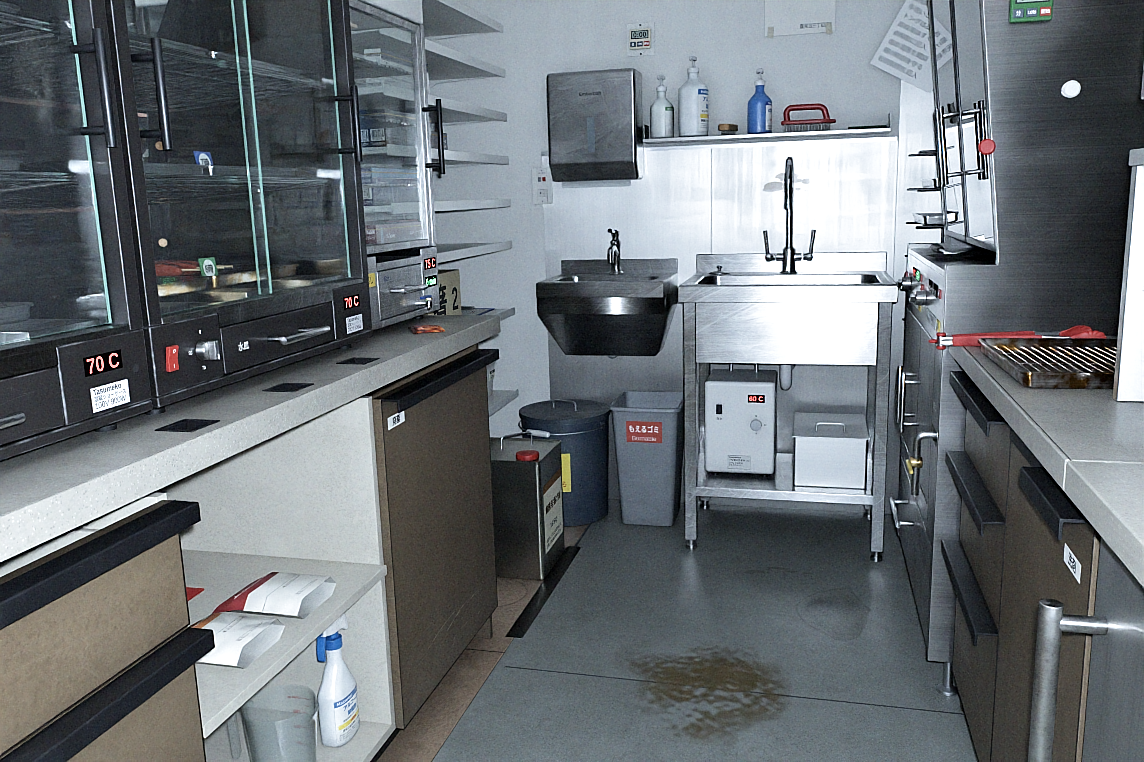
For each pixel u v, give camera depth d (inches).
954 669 73.63
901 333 115.76
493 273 127.83
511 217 125.64
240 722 69.29
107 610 39.25
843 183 114.08
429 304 78.81
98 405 42.15
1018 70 66.02
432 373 72.87
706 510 123.82
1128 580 33.63
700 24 114.75
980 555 63.60
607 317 112.42
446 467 75.73
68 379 40.44
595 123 115.08
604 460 120.59
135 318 44.38
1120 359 46.92
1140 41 63.81
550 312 113.68
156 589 42.18
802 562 105.61
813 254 116.04
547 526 103.51
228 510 68.36
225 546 69.06
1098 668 36.85
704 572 103.68
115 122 42.86
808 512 121.85
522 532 102.15
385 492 65.21
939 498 73.16
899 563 104.49
